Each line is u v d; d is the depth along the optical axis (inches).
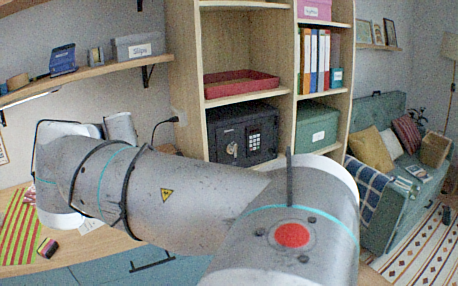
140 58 35.66
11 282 21.93
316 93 49.06
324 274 5.38
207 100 40.23
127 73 44.81
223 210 9.15
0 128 34.47
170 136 53.91
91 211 11.01
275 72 47.99
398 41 84.16
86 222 31.44
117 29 40.63
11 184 38.76
